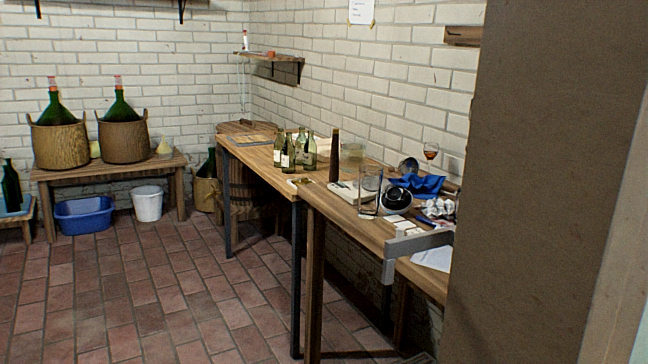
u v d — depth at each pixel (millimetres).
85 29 2933
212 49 3337
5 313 2145
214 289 2392
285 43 2877
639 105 321
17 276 2454
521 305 431
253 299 2315
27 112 2917
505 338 453
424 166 1828
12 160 2955
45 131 2646
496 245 449
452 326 521
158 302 2267
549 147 386
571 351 390
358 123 2228
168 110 3315
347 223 1301
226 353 1929
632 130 327
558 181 382
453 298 514
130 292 2343
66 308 2198
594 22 341
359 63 2158
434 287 992
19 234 2930
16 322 2085
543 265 405
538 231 405
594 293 366
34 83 2890
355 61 2186
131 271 2537
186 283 2439
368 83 2110
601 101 343
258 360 1895
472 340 495
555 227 390
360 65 2152
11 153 2939
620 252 363
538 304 414
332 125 2466
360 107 2196
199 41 3281
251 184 2808
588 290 370
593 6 341
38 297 2275
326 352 1955
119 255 2708
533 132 398
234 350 1949
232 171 2784
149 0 3055
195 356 1905
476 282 479
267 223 3216
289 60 2610
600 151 348
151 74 3194
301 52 2691
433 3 1681
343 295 2378
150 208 3134
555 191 386
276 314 2203
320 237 1602
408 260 1092
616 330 400
